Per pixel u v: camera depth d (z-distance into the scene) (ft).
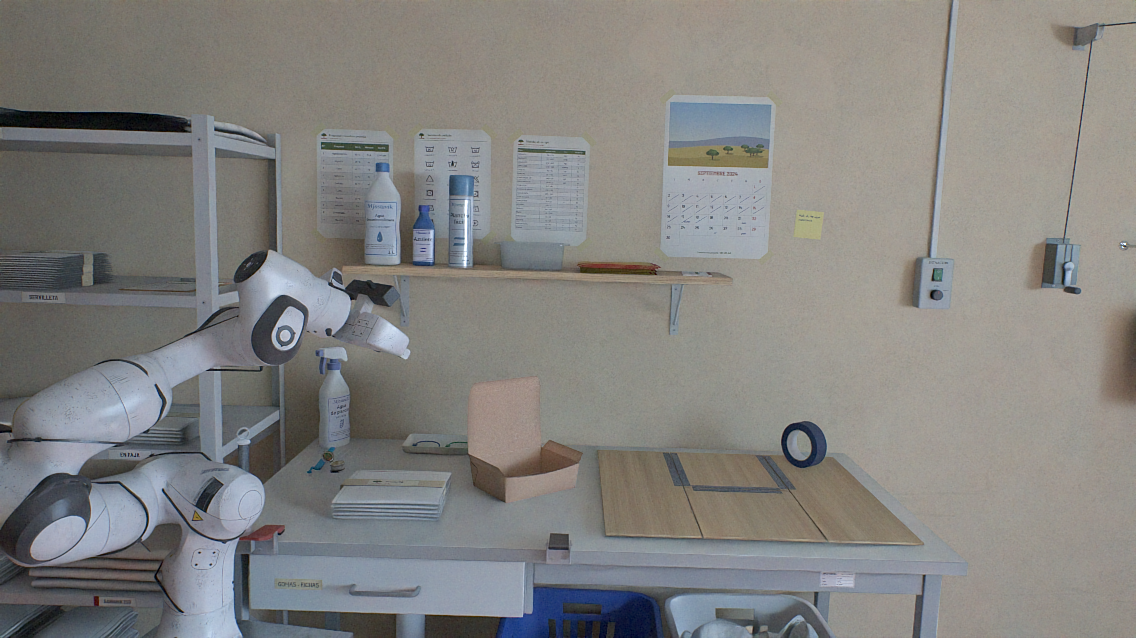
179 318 7.604
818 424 7.727
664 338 7.622
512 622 7.267
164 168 7.425
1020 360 7.645
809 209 7.465
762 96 7.335
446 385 7.683
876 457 7.768
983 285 7.553
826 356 7.642
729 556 5.252
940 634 8.000
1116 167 7.412
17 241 7.512
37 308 7.593
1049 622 7.982
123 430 3.596
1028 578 7.924
